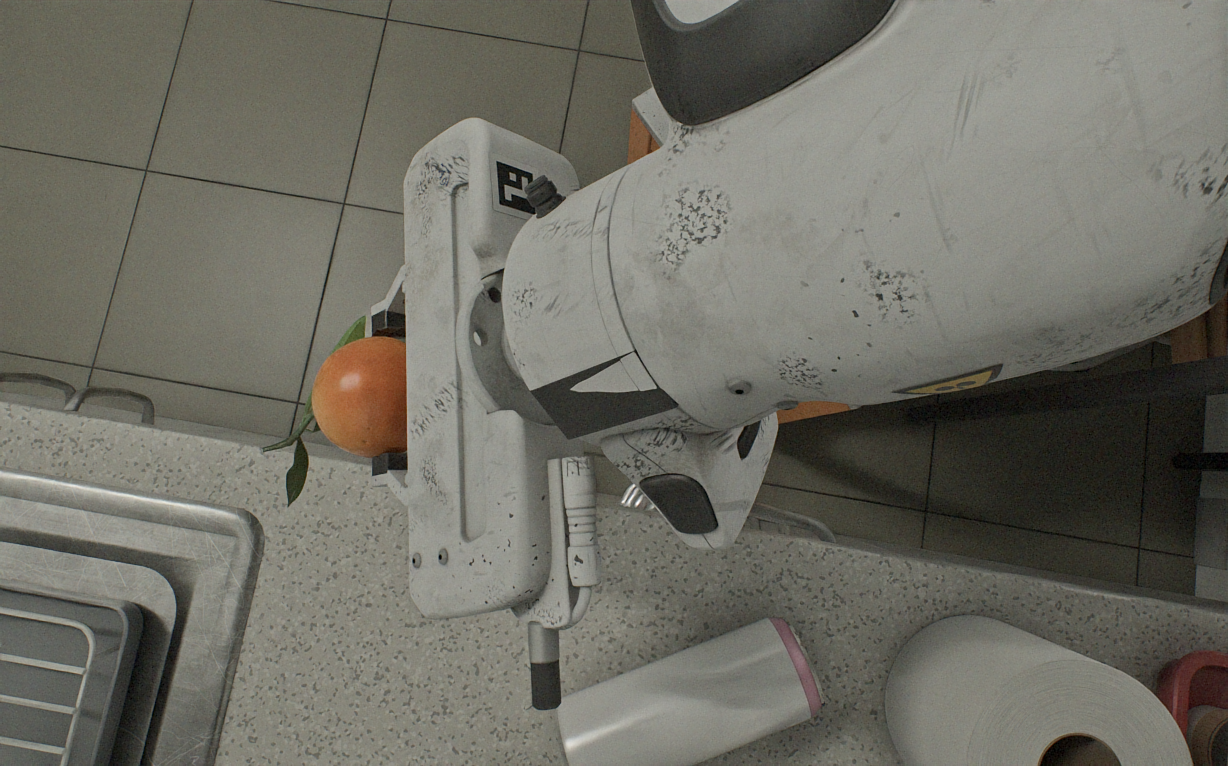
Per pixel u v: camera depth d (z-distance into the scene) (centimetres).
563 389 20.5
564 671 43.1
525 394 26.0
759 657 38.3
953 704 35.9
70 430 44.9
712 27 15.4
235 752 42.3
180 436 44.9
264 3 141.8
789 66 15.0
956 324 13.9
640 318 17.8
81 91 139.0
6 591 43.3
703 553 44.1
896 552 97.0
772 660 38.1
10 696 39.8
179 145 137.7
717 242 16.4
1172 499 129.8
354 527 44.2
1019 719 33.6
